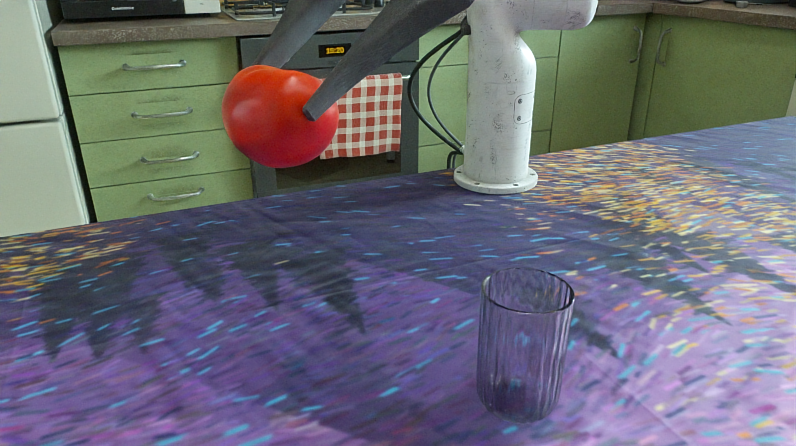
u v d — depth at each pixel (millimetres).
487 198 860
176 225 784
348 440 439
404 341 549
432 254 704
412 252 709
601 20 2344
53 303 613
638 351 533
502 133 850
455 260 690
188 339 555
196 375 508
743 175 937
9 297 625
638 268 670
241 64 1896
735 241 728
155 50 1809
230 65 1904
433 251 711
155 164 1934
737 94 2125
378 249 717
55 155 1729
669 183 908
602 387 490
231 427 452
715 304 601
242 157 2030
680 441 436
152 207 1983
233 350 539
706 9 2140
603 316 583
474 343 545
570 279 649
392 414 463
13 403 478
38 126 1686
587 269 668
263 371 512
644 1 2405
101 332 566
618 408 467
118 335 561
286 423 455
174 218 805
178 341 552
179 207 2016
